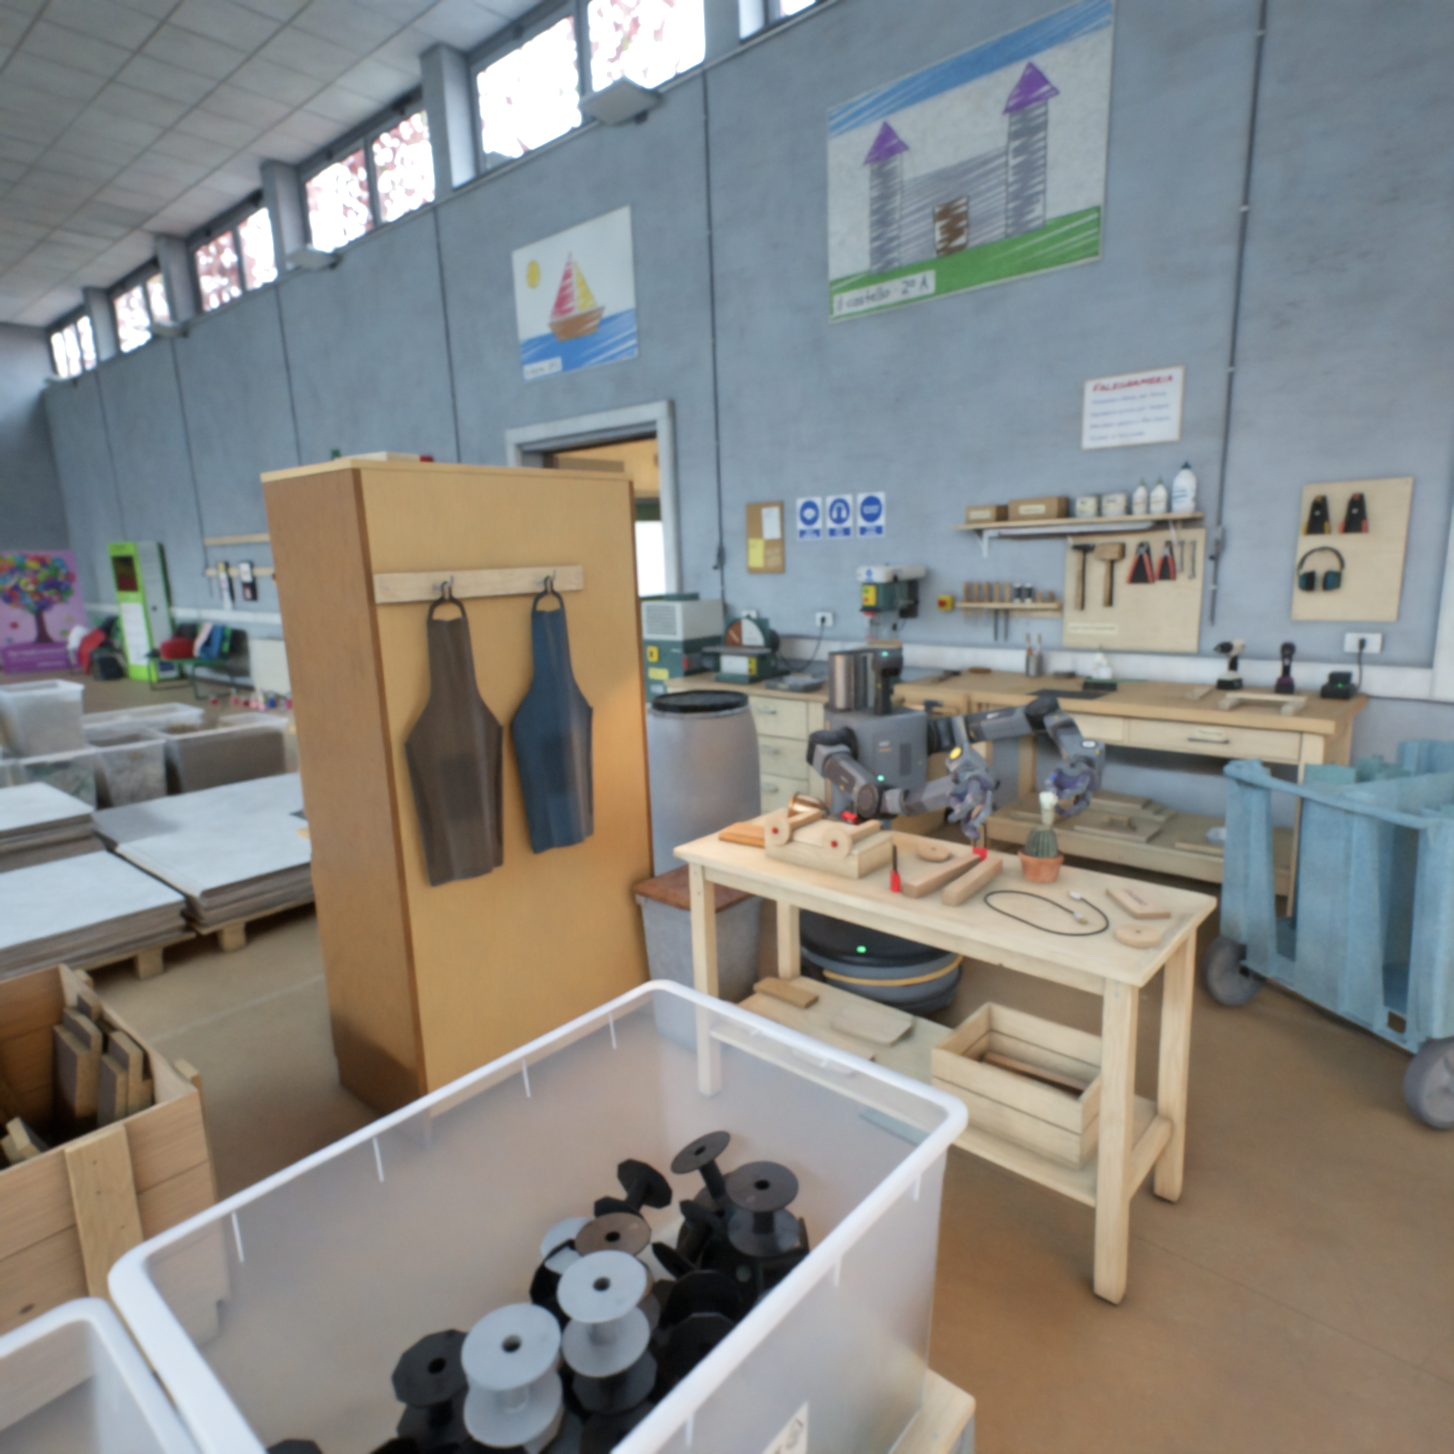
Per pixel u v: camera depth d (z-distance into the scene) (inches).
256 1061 118.02
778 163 208.34
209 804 213.80
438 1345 43.16
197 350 432.18
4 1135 89.82
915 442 197.19
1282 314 150.81
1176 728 145.86
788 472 220.57
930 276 188.58
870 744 117.51
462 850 94.38
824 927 126.82
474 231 283.67
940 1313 76.05
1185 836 155.53
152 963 143.34
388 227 312.13
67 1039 84.30
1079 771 94.12
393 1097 102.41
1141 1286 78.27
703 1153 53.54
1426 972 95.31
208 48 280.50
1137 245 163.01
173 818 203.14
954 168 181.80
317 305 353.44
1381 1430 66.02
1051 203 170.97
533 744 101.73
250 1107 108.20
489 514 96.68
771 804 206.41
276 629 428.91
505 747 101.19
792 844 94.95
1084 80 164.21
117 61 287.22
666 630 229.80
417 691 92.58
